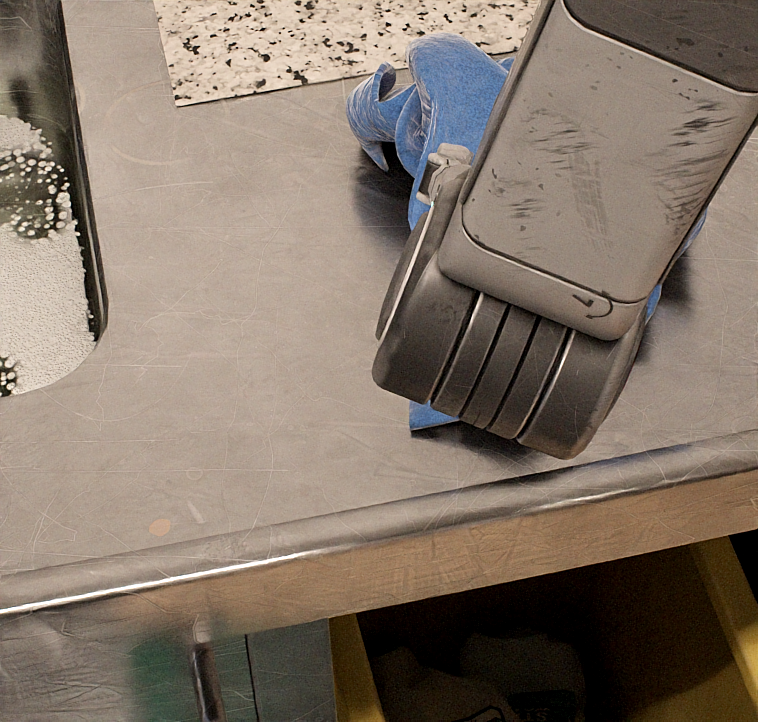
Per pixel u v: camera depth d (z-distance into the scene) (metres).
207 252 0.863
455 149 0.682
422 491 0.768
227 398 0.804
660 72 0.371
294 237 0.868
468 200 0.429
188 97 0.935
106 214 0.882
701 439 0.781
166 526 0.760
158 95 0.939
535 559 0.779
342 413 0.797
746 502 0.783
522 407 0.470
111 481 0.776
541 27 0.380
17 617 0.732
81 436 0.793
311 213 0.878
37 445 0.790
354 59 0.950
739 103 0.371
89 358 0.822
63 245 1.078
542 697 1.537
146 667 0.825
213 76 0.945
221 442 0.788
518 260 0.431
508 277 0.438
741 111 0.373
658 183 0.396
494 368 0.465
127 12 0.986
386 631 1.591
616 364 0.462
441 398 0.477
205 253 0.863
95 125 0.925
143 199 0.888
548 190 0.409
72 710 0.838
